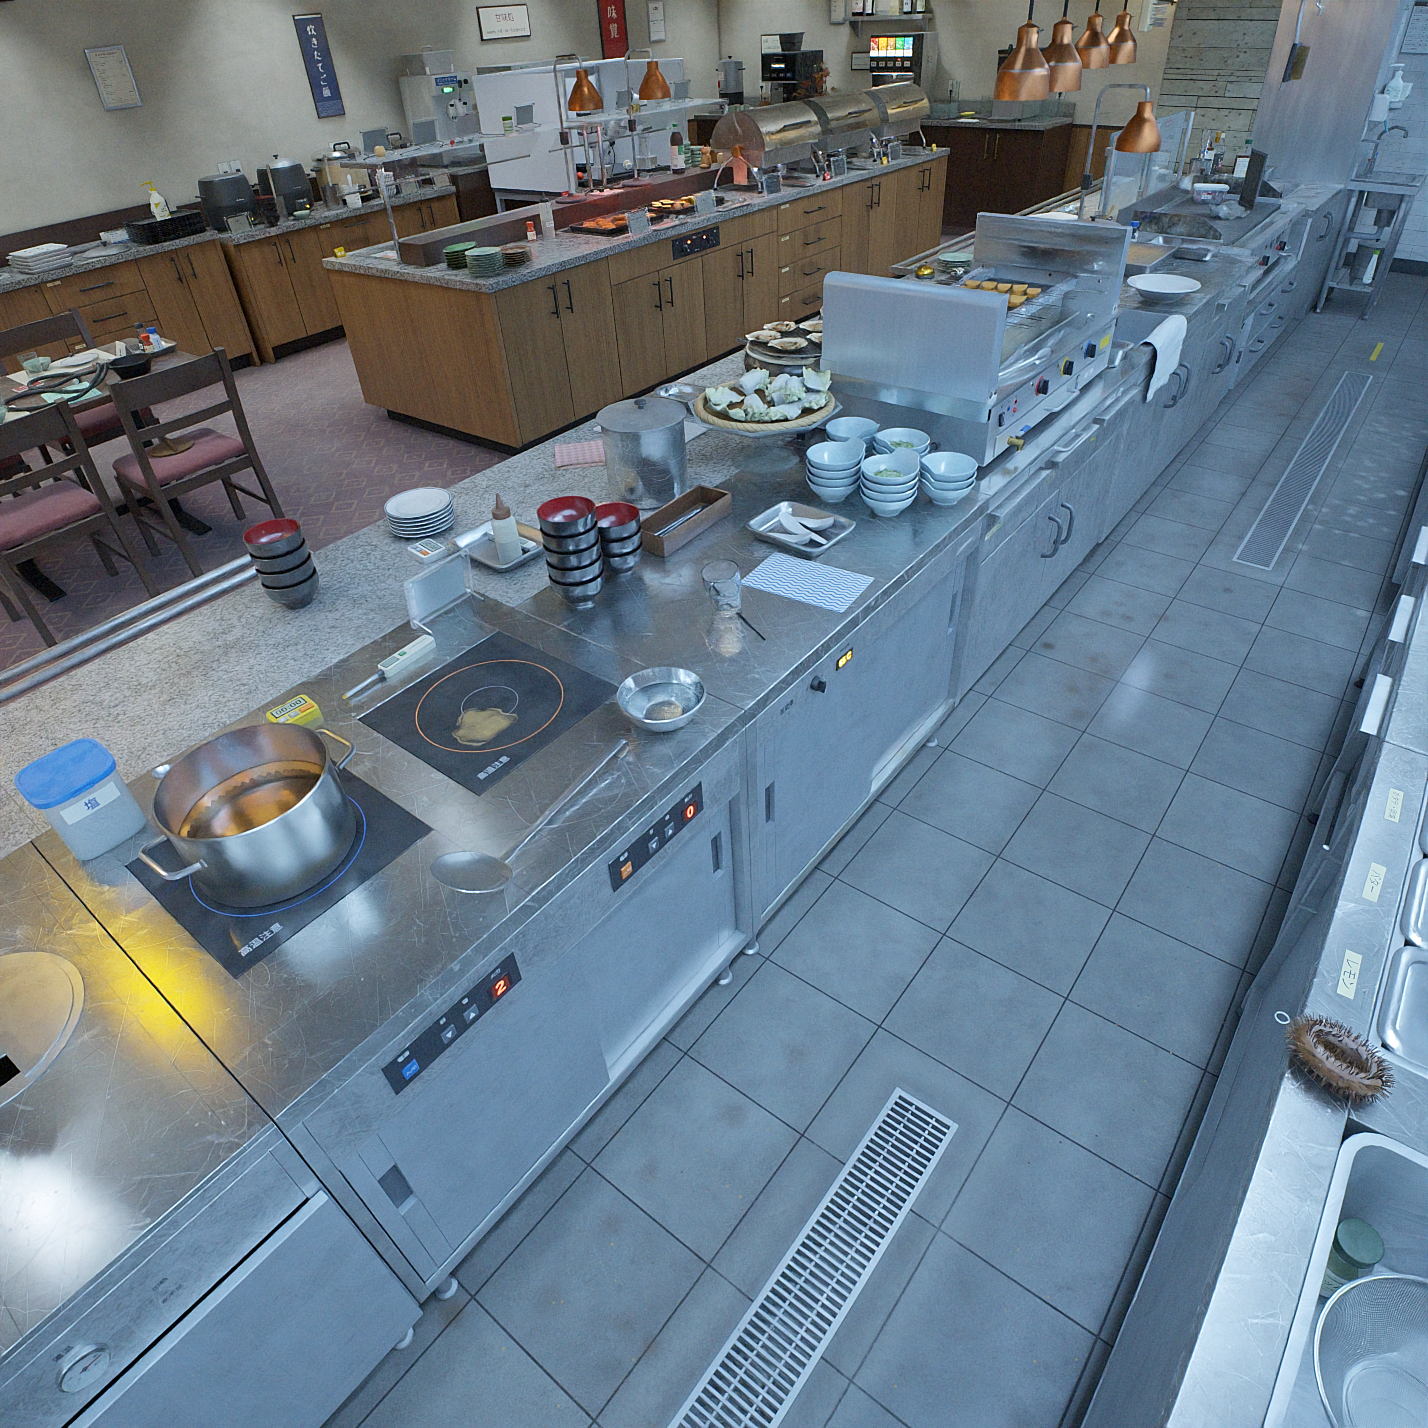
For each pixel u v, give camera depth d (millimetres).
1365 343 5217
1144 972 1988
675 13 8215
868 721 2047
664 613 1804
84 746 1362
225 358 3338
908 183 6113
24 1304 863
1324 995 1040
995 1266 1544
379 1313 1298
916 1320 1486
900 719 2275
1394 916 1120
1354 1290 903
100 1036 1107
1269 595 3141
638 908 1561
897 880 2235
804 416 2210
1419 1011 1015
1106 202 4041
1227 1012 1897
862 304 2168
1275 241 4394
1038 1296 1502
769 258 5228
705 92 8885
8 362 4808
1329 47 4817
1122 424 2933
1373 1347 918
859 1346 1461
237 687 1685
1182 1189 1465
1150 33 6622
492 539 2079
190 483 3468
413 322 4258
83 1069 1071
